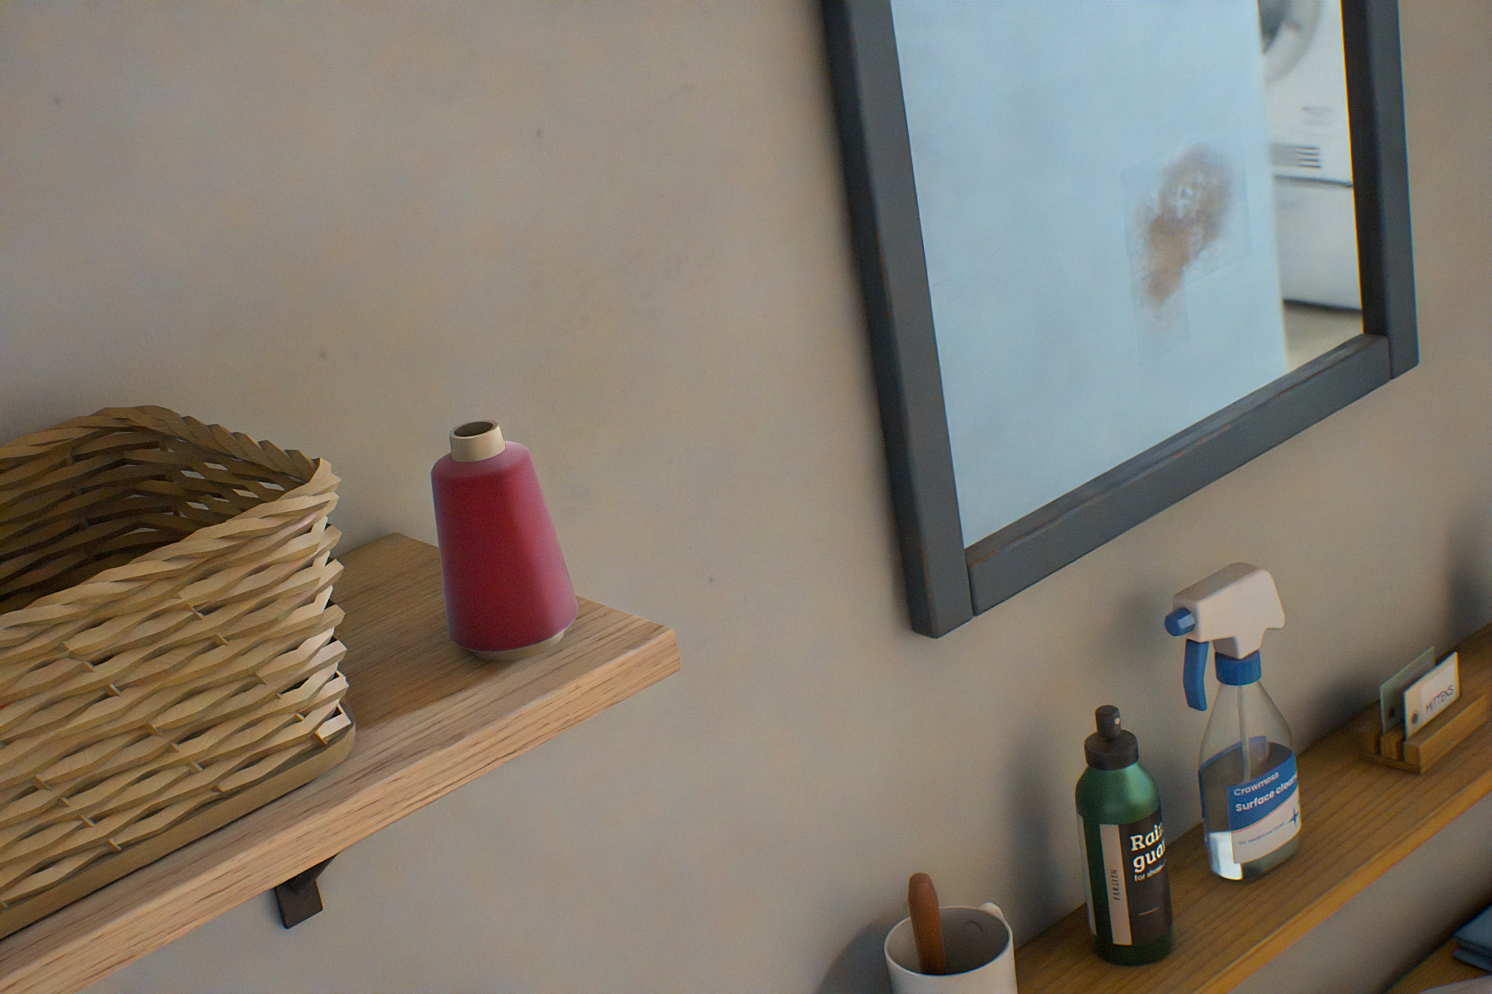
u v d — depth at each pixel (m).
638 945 1.345
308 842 0.920
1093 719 1.572
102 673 0.867
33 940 0.868
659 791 1.335
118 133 1.058
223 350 1.110
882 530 1.413
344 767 0.954
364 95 1.135
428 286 1.177
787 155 1.313
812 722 1.403
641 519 1.291
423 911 1.243
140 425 1.037
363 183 1.143
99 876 0.889
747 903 1.395
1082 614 1.545
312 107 1.118
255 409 1.127
